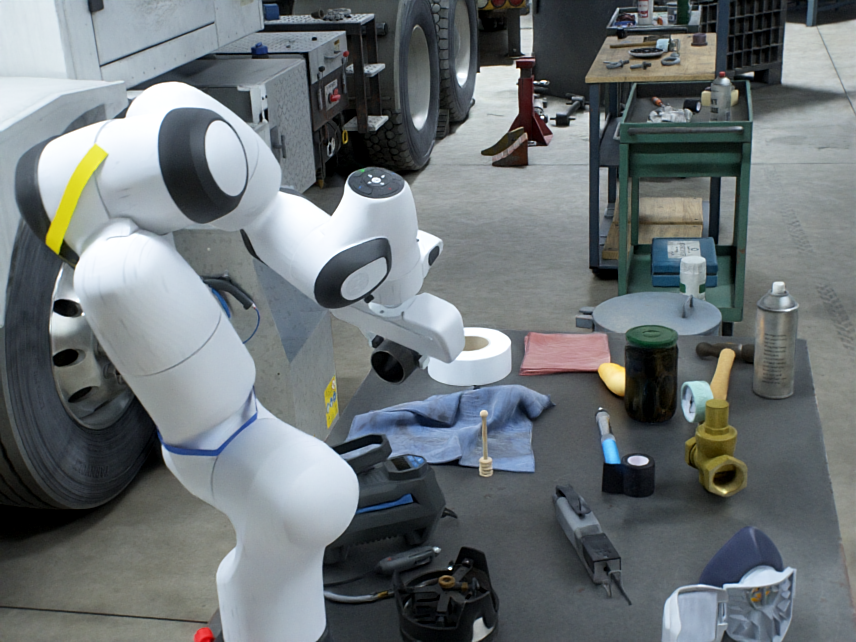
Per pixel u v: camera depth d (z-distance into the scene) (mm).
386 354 1727
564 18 8777
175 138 1060
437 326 1577
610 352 2337
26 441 3165
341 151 6897
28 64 3572
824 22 11318
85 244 1105
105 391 3488
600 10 8448
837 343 4477
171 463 1279
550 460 1946
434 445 2013
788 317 2055
